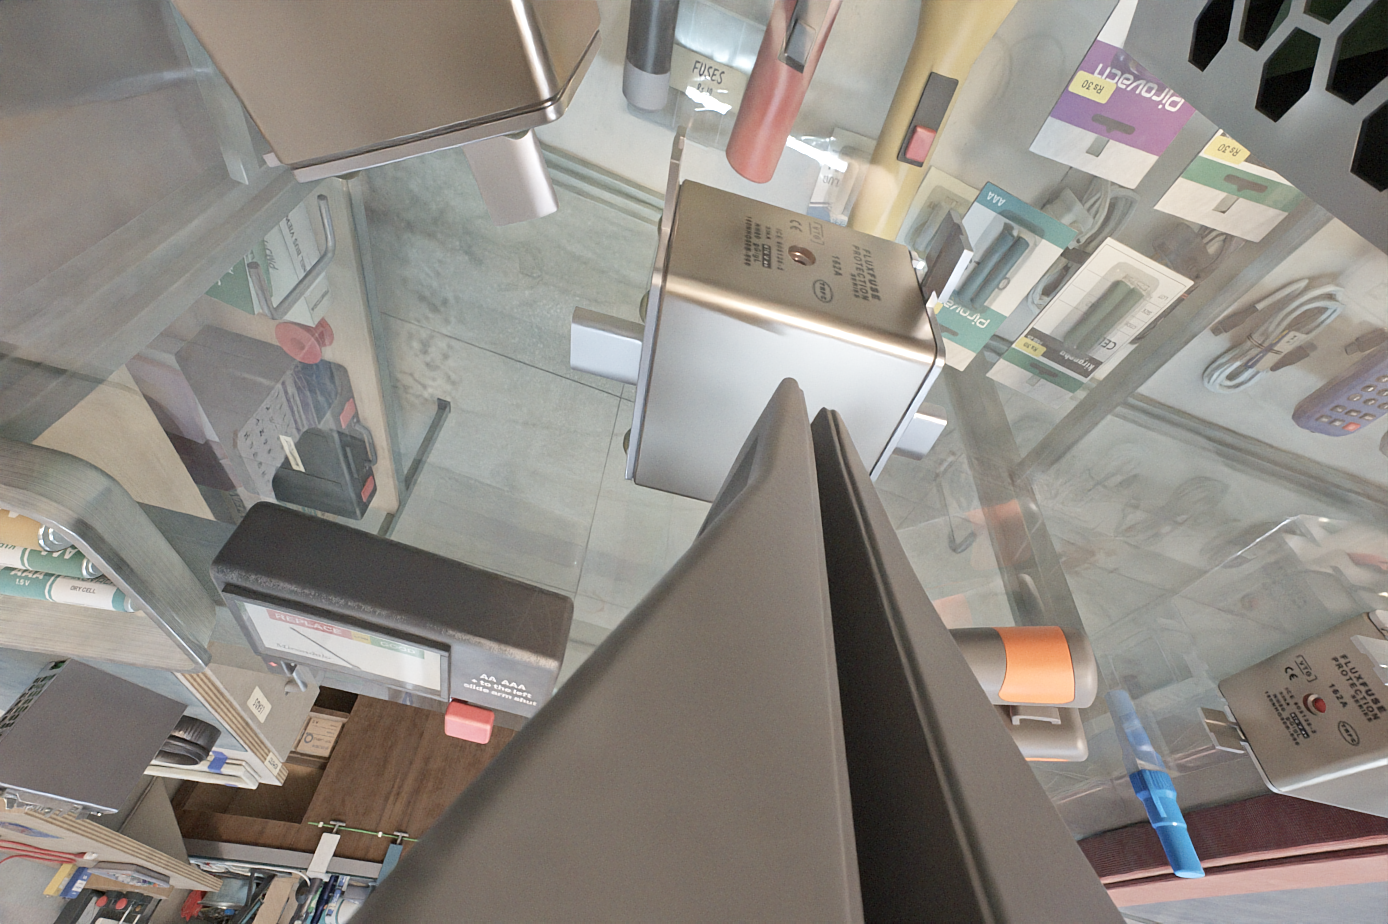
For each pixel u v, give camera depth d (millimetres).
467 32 64
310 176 77
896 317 89
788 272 89
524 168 86
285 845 1673
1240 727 191
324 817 1731
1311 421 423
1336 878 249
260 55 68
